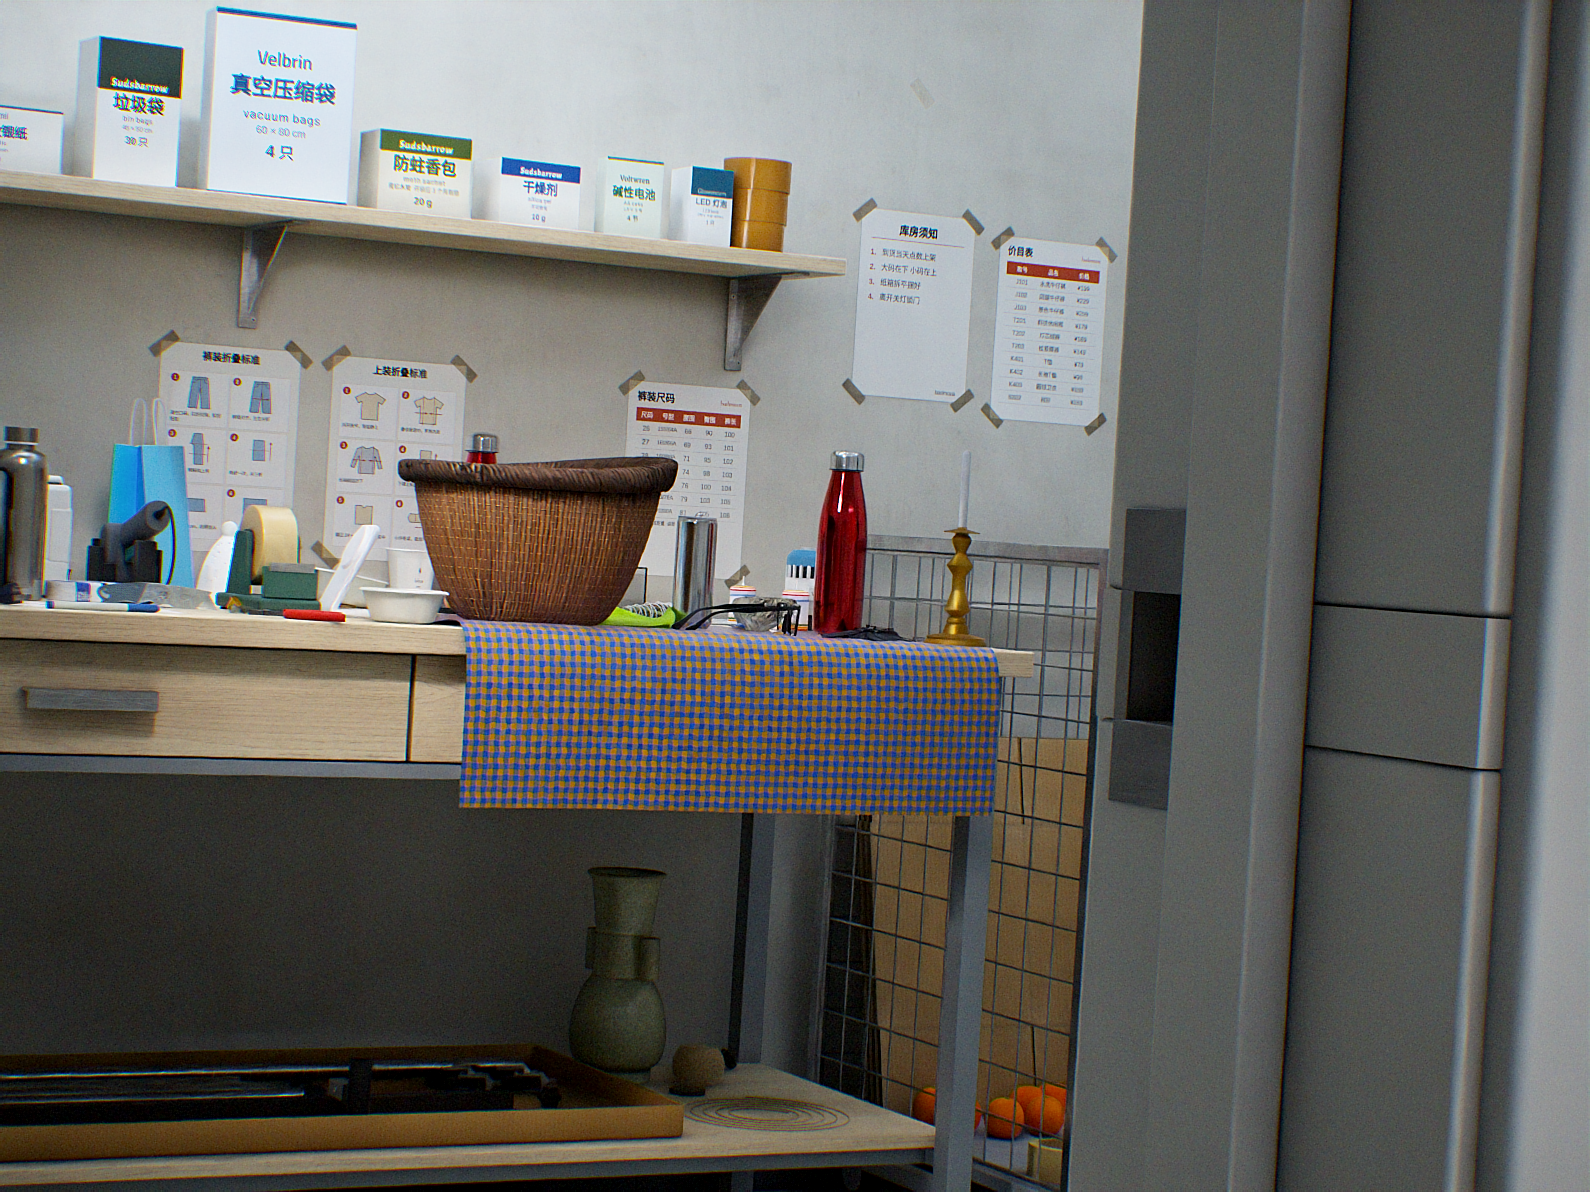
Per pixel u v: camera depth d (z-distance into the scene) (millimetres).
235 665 4031
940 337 5315
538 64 4960
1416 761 631
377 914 4903
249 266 4757
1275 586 654
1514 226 613
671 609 4651
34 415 4623
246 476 4773
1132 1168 707
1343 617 651
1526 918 610
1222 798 664
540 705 4167
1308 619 659
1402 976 630
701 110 5093
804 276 5024
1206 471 673
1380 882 637
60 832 4669
